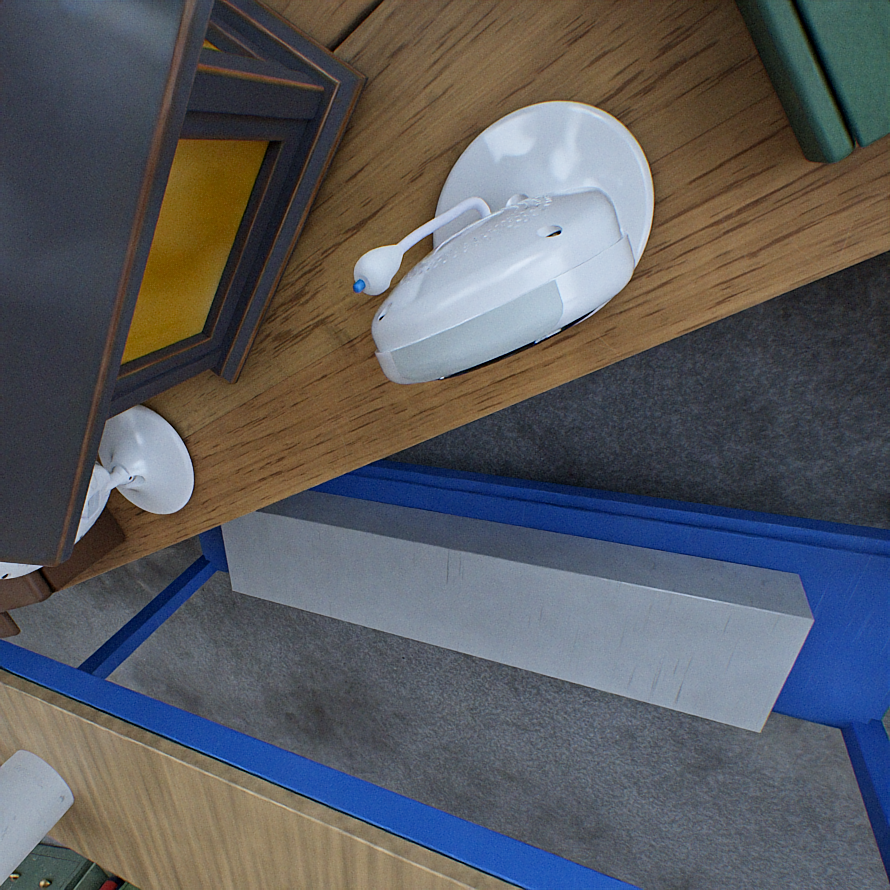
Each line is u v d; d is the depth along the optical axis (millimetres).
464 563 868
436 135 202
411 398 255
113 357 145
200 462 332
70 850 3236
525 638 885
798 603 712
